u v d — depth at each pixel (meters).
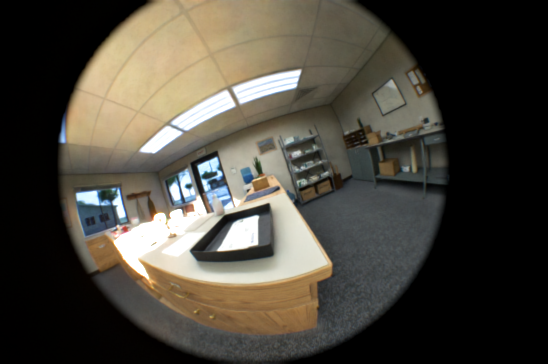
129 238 0.410
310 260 0.160
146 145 1.685
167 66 0.602
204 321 0.196
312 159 2.860
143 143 1.570
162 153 2.431
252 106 2.100
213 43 0.591
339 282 0.434
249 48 0.773
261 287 0.137
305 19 0.340
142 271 0.239
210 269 0.206
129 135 1.109
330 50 0.750
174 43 0.397
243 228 0.416
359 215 1.131
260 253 0.218
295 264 0.166
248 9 0.268
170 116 1.391
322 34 0.502
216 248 0.310
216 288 0.150
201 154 3.238
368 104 1.338
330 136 2.773
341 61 0.928
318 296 0.409
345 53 0.717
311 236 0.235
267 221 0.425
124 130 0.932
